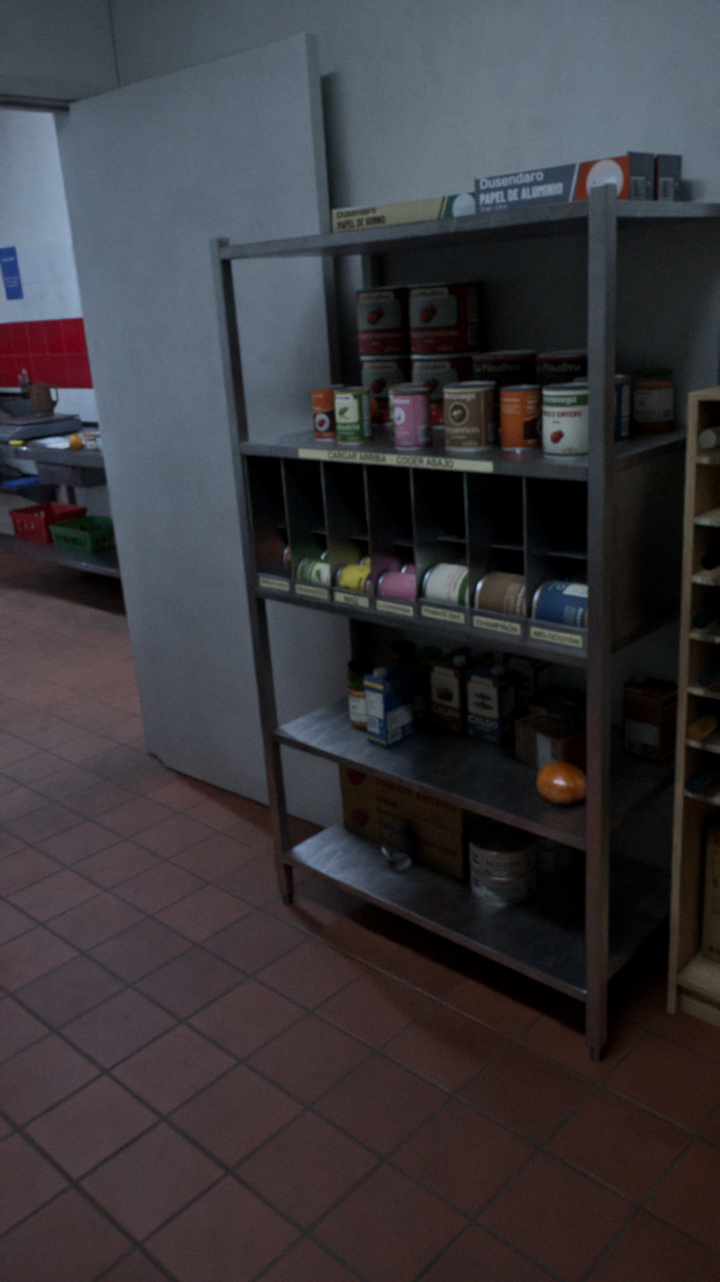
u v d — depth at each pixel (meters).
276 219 2.485
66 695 4.261
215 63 2.472
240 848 2.968
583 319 2.174
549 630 1.844
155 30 2.811
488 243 2.281
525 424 1.882
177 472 3.014
